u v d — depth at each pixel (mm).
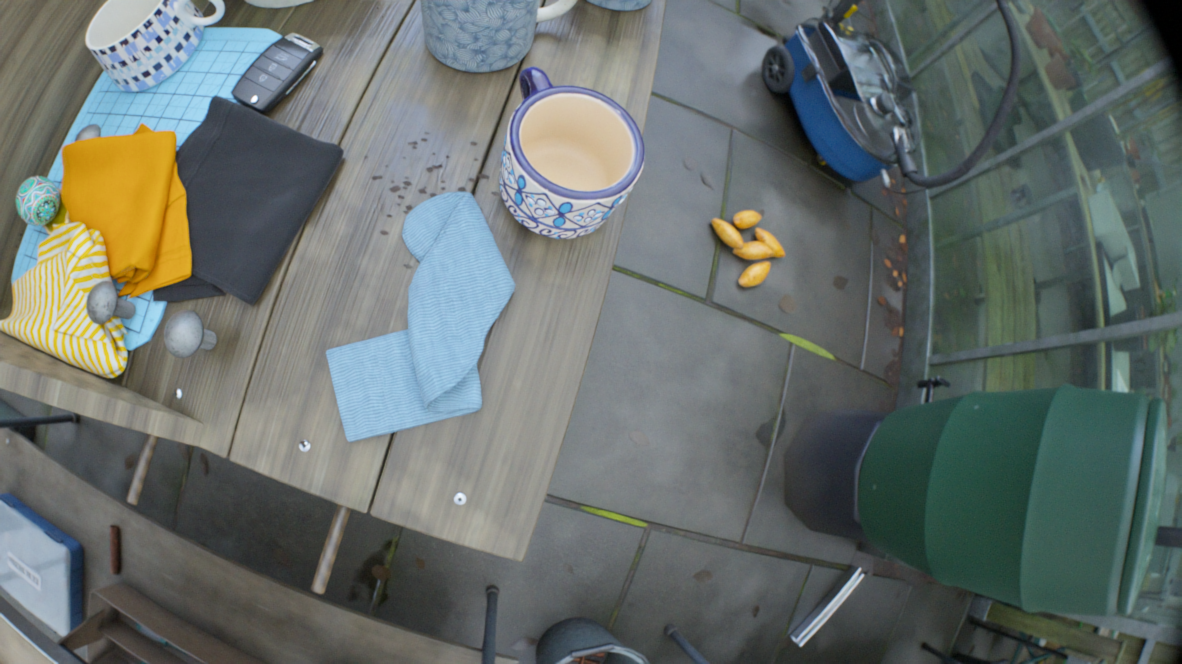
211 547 1137
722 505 1143
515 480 305
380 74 329
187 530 1141
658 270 1192
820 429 1069
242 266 304
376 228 318
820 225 1206
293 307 314
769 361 1172
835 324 1181
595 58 330
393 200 320
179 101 326
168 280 304
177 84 328
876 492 760
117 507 850
